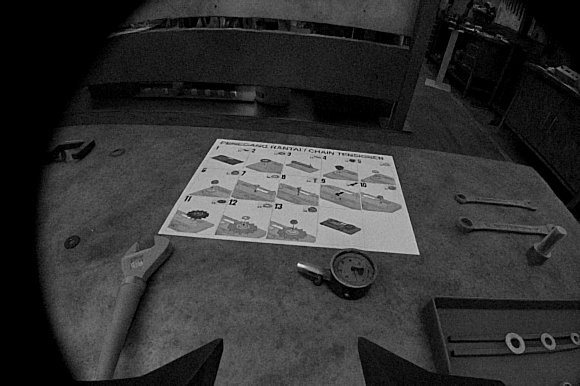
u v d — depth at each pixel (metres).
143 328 0.249
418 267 0.347
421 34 0.469
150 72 0.514
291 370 0.243
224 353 0.246
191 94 0.646
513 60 3.074
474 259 0.368
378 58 0.508
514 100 2.623
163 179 0.411
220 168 0.445
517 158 2.582
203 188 0.405
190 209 0.371
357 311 0.293
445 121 2.976
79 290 0.263
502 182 0.526
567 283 0.355
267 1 0.452
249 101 0.644
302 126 0.615
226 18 3.674
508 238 0.408
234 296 0.288
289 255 0.336
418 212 0.425
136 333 0.245
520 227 0.422
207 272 0.305
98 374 0.186
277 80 0.541
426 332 0.285
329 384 0.239
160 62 0.501
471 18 4.527
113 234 0.324
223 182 0.420
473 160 0.575
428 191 0.469
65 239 0.306
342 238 0.366
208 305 0.277
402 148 0.569
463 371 0.254
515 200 0.487
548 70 2.297
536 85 2.286
